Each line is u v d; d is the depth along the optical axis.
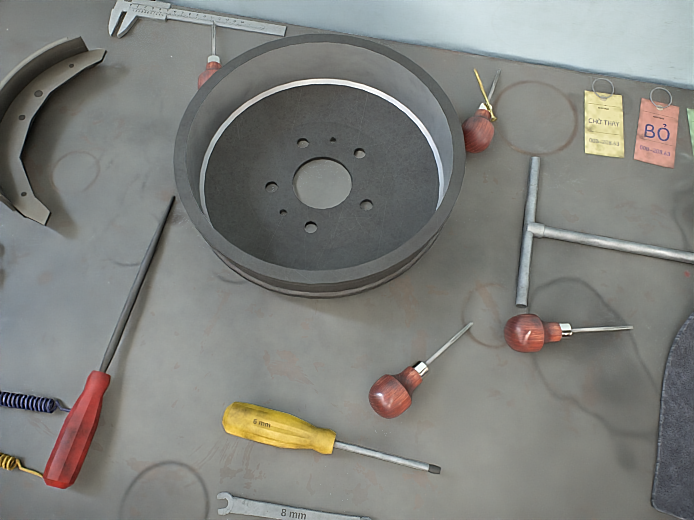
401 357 0.581
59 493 0.532
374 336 0.589
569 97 0.704
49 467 0.512
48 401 0.552
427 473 0.539
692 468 0.537
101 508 0.527
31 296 0.605
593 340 0.588
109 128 0.686
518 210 0.645
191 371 0.575
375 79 0.671
